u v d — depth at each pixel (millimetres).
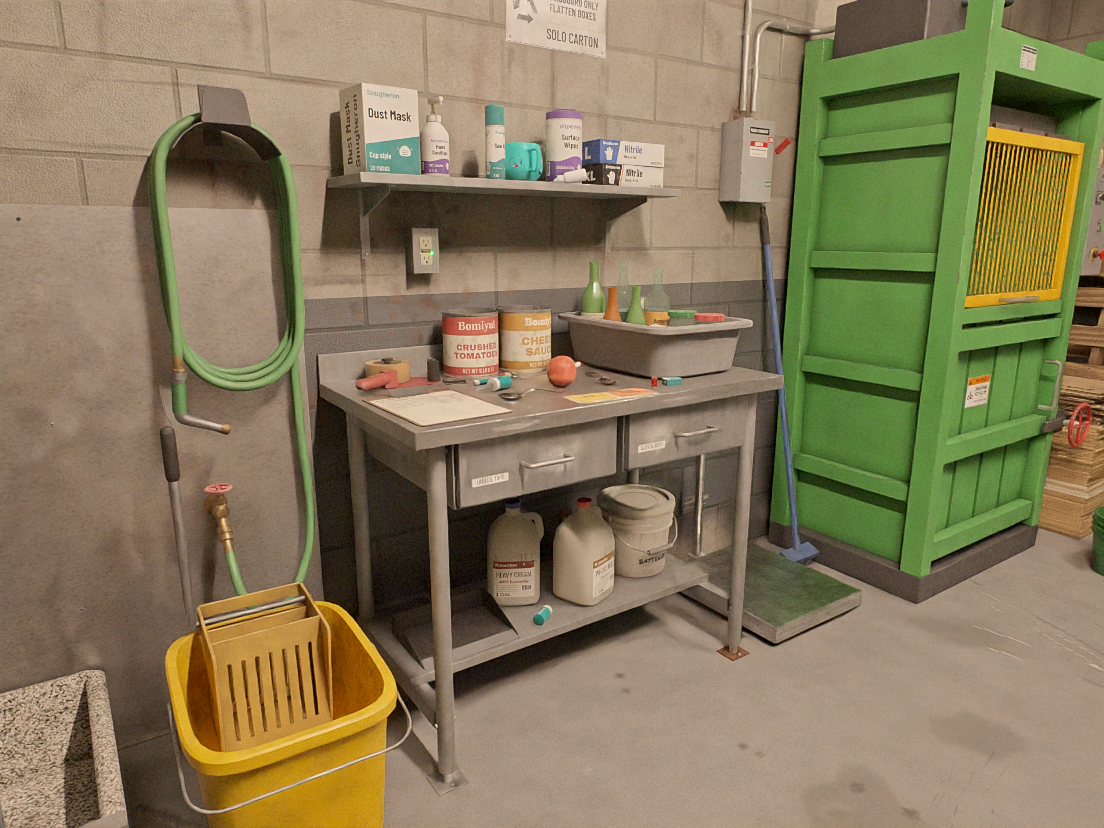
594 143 2116
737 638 2243
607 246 2391
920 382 2483
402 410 1612
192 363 1663
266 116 1747
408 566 2205
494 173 1916
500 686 2102
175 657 1491
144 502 1757
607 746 1855
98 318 1631
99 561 1726
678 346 1942
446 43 1961
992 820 1622
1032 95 2582
